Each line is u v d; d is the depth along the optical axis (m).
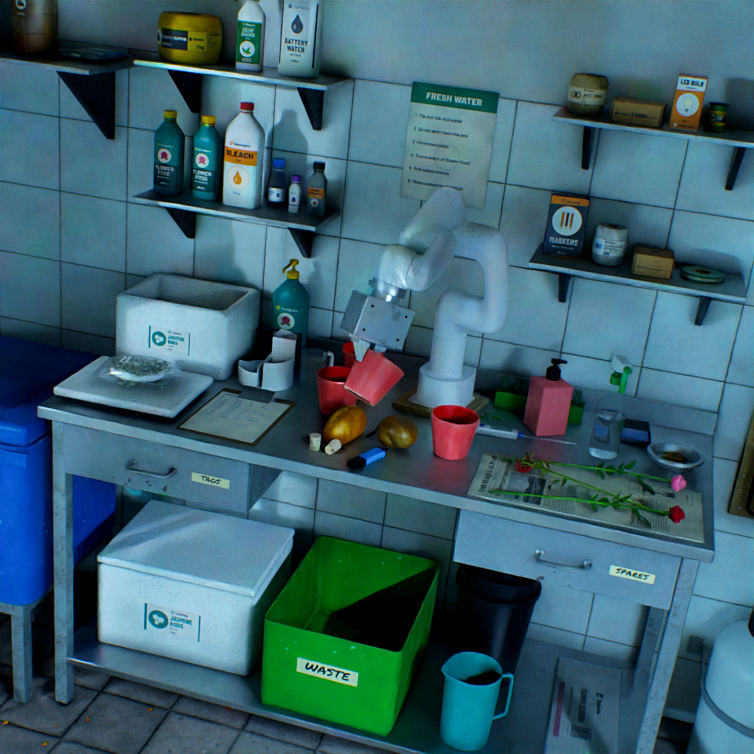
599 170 2.588
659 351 2.697
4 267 3.131
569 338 2.748
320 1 2.503
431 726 2.669
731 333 2.634
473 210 2.703
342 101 2.699
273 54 2.709
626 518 2.260
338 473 2.346
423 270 2.269
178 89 2.699
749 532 2.793
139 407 2.489
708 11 2.411
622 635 2.993
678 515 2.203
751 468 2.715
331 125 2.728
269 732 2.830
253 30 2.559
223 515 3.003
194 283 2.901
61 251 3.062
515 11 2.521
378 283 2.299
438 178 2.697
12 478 2.577
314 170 2.683
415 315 2.839
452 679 2.538
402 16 2.594
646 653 2.935
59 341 3.166
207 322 2.690
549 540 2.281
